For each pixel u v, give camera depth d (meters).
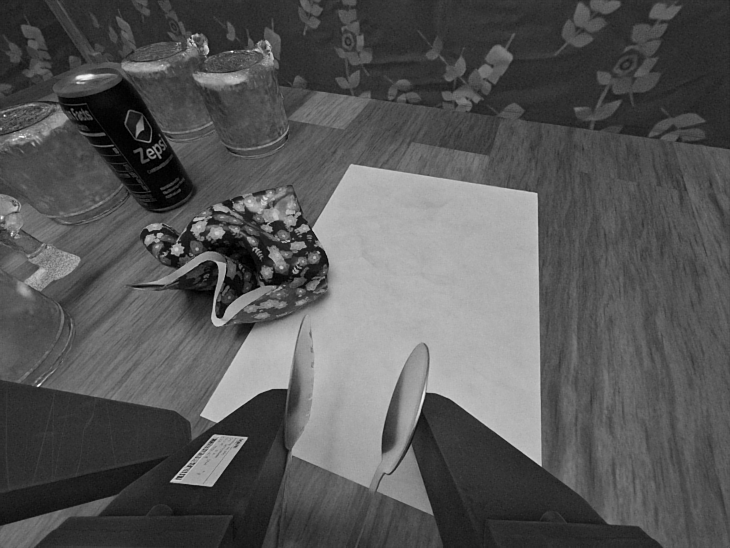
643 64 0.314
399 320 0.230
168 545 0.056
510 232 0.279
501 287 0.243
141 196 0.304
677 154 0.336
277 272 0.211
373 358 0.213
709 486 0.161
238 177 0.356
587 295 0.235
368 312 0.236
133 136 0.262
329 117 0.434
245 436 0.099
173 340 0.231
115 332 0.238
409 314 0.233
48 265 0.234
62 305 0.257
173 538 0.058
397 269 0.260
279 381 0.207
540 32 0.328
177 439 0.100
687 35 0.288
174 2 0.477
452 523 0.083
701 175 0.313
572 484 0.164
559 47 0.331
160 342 0.231
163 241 0.219
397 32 0.383
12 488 0.073
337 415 0.192
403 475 0.171
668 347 0.207
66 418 0.088
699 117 0.327
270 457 0.094
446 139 0.381
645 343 0.209
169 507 0.066
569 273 0.248
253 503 0.077
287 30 0.437
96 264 0.284
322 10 0.399
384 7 0.369
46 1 0.559
